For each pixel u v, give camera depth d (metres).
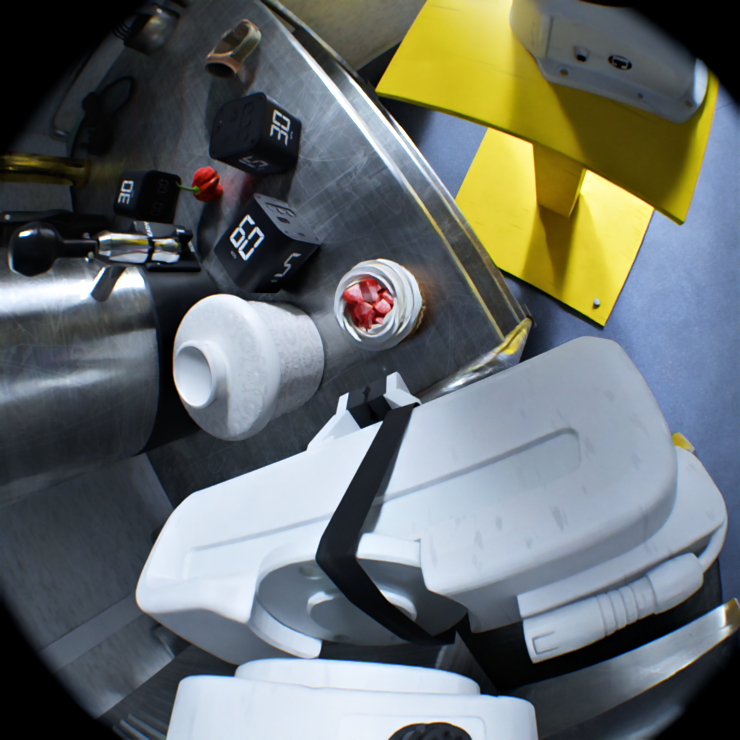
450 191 1.072
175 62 0.368
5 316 0.169
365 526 0.109
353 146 0.306
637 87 0.240
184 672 0.321
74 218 0.383
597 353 0.112
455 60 0.308
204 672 0.310
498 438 0.108
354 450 0.136
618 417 0.089
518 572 0.076
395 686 0.059
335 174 0.316
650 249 0.887
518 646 0.264
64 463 0.235
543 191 0.827
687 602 0.204
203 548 0.133
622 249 0.911
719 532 0.063
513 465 0.101
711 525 0.064
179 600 0.097
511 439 0.105
